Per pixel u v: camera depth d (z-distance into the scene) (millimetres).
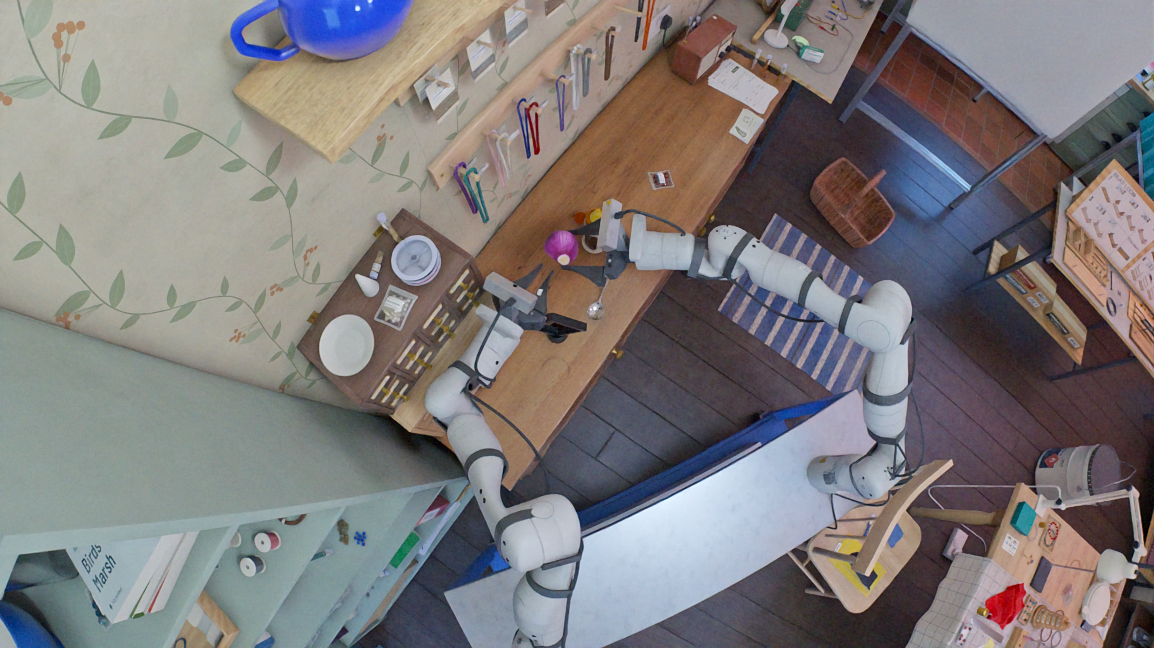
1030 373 2067
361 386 817
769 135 2008
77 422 270
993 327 2135
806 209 2283
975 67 1539
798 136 2395
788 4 1402
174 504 307
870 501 1504
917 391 2054
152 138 364
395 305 835
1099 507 1843
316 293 807
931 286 2190
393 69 409
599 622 1112
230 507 377
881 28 2638
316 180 646
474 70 716
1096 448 1573
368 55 415
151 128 357
